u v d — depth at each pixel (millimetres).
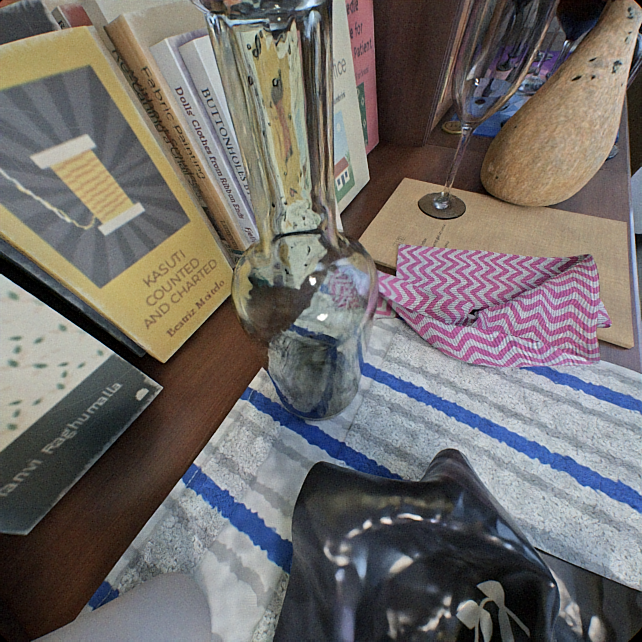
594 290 232
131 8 171
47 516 181
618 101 266
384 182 396
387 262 293
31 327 151
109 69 163
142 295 207
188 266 232
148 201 195
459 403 203
